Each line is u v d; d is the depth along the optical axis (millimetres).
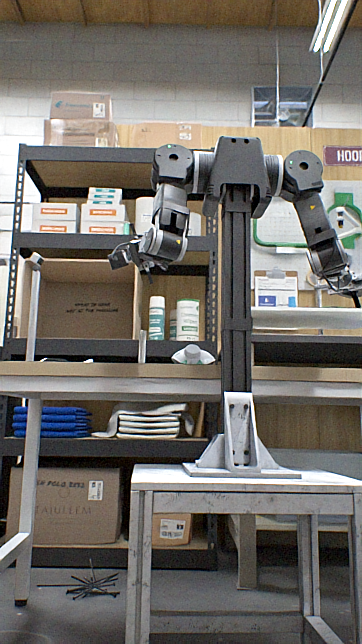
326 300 2972
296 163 1344
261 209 1348
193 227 2812
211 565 2269
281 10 5523
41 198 3050
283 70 5636
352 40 5705
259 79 5615
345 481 1099
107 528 2349
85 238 2542
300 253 2996
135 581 993
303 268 2980
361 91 5593
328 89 5596
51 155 2621
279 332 2937
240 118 5531
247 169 1316
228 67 5640
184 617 1324
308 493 1048
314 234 1301
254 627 1330
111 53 5664
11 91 5575
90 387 1404
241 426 1220
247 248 1309
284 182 1359
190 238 2545
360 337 2153
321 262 1294
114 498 2374
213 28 5726
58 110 2791
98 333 2875
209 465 1207
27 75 5612
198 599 1906
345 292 1650
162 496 1026
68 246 2534
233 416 1223
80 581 2095
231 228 1326
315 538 1377
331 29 4674
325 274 1387
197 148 2761
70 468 2392
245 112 5544
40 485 2374
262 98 5724
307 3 5425
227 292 1285
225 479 1084
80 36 5700
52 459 2805
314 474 1234
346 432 2838
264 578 2178
